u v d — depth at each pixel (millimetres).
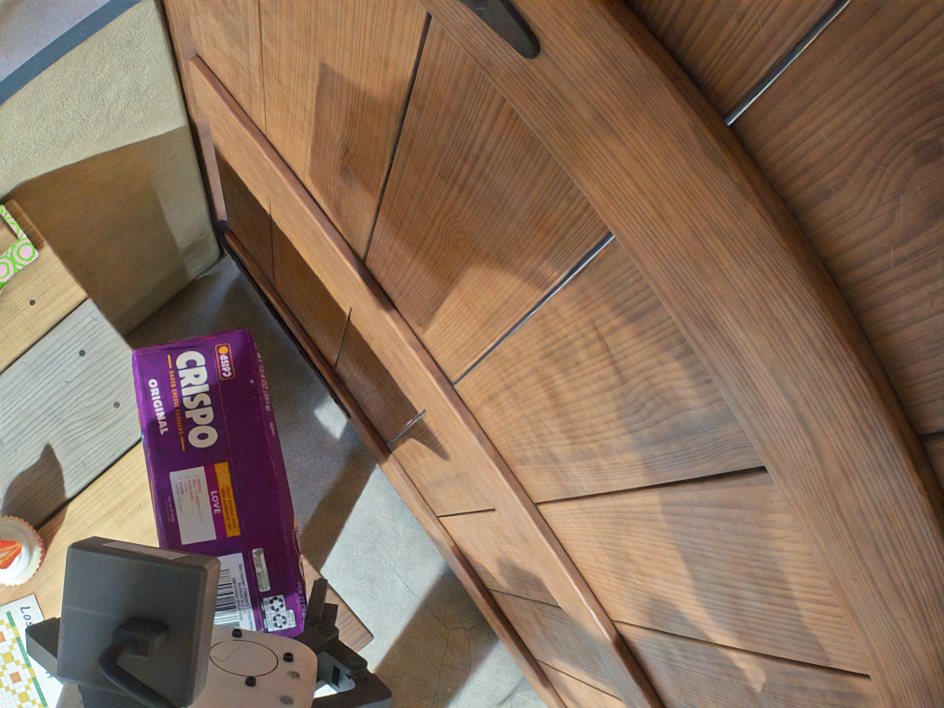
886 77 180
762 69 233
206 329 1703
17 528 836
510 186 471
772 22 213
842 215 238
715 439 421
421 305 777
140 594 246
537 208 459
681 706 750
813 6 191
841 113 209
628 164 324
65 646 248
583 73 310
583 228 425
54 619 397
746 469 418
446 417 882
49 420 895
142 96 979
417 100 505
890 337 246
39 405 896
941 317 213
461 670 1622
